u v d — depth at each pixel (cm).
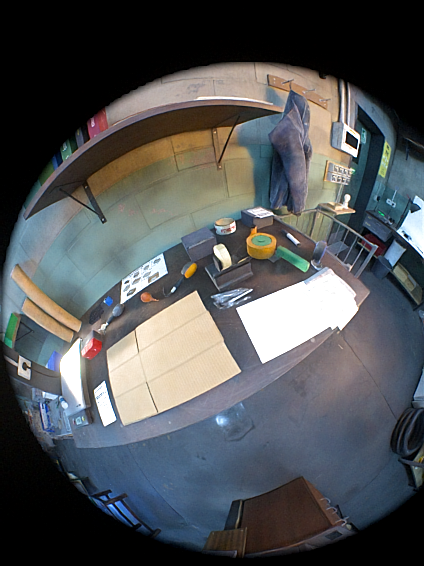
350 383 96.9
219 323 38.1
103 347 34.9
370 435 64.5
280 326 36.7
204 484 54.6
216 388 29.8
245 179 50.5
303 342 34.2
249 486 55.2
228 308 40.3
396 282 151.4
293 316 37.9
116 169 16.9
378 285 149.0
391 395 79.7
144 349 34.2
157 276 49.7
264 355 33.3
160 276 49.5
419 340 99.8
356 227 156.6
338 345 116.2
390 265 136.6
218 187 48.4
